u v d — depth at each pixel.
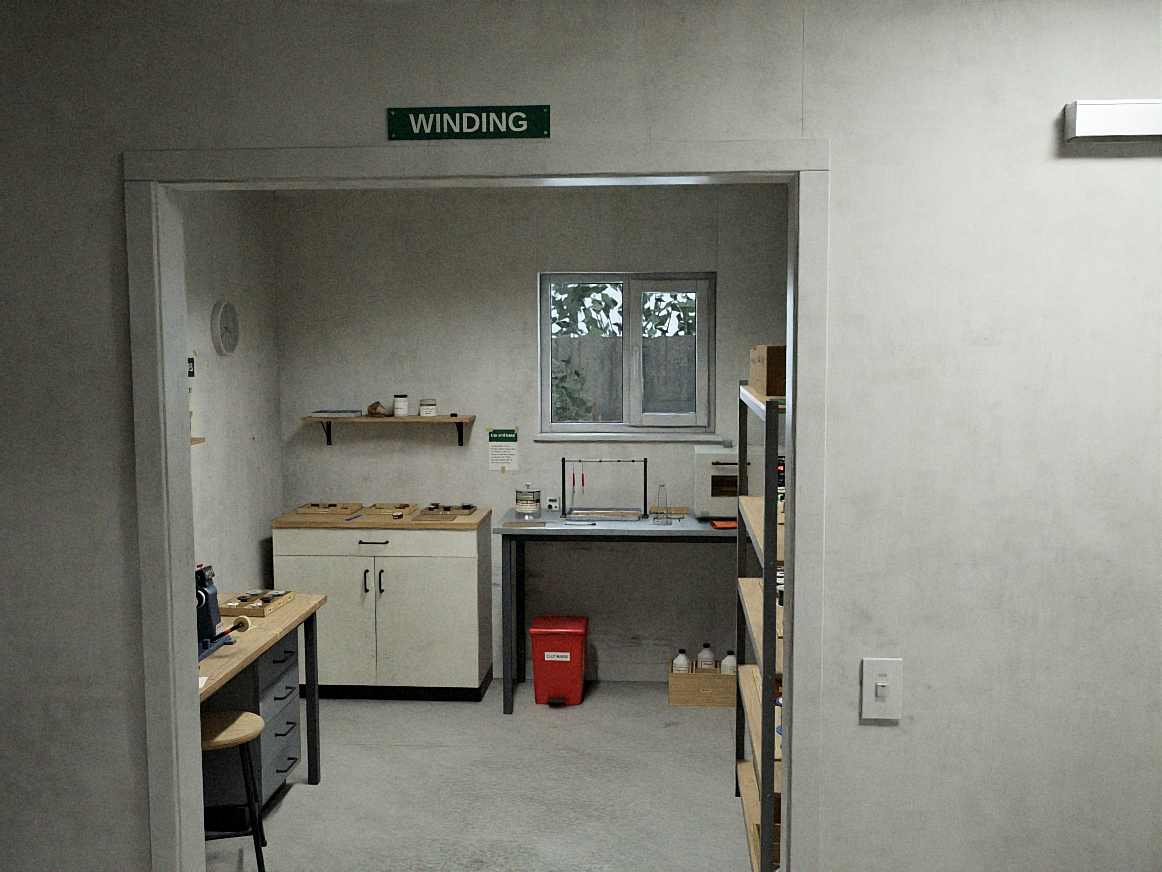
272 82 2.114
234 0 2.106
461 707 5.542
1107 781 2.118
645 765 4.797
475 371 5.869
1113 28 1.996
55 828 2.284
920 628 2.118
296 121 2.118
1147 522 2.069
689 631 5.911
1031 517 2.084
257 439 5.637
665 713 5.444
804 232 2.054
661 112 2.067
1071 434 2.065
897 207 2.051
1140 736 2.106
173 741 2.236
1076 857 2.135
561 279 5.888
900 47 2.026
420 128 2.098
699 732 5.186
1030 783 2.129
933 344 2.069
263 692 4.162
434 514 5.696
